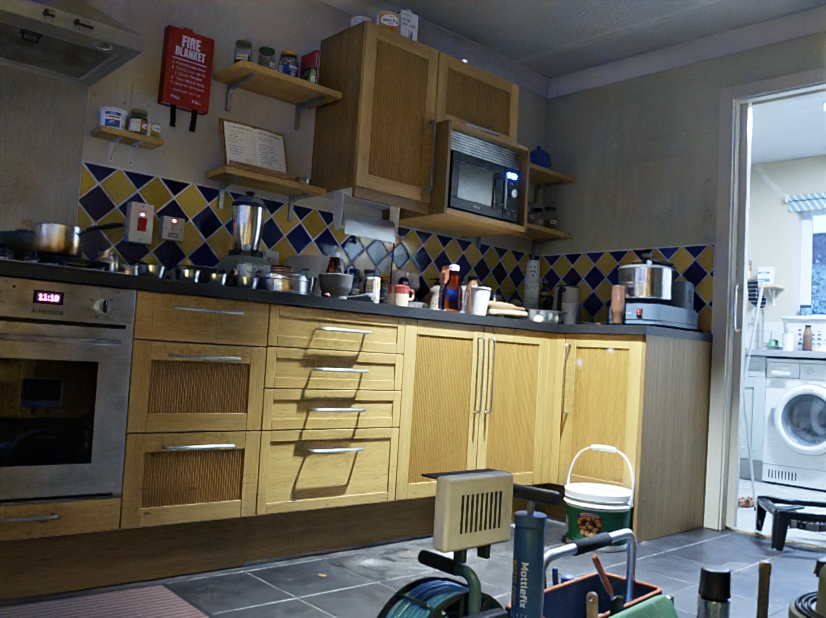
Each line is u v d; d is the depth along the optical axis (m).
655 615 1.591
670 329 3.308
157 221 2.851
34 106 2.548
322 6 3.369
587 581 1.840
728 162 3.577
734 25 3.499
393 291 2.941
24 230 2.262
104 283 2.113
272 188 3.109
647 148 3.930
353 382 2.721
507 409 3.290
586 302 4.128
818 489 4.876
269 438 2.487
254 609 2.080
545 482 3.462
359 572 2.500
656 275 3.341
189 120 2.945
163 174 2.874
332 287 2.738
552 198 4.369
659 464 3.253
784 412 4.955
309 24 3.322
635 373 3.198
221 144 2.938
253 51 3.134
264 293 2.462
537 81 4.337
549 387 3.480
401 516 2.954
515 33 3.768
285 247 3.233
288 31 3.249
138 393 2.191
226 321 2.383
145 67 2.823
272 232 3.190
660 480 3.260
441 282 3.201
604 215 4.096
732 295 3.546
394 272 3.621
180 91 2.870
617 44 3.814
